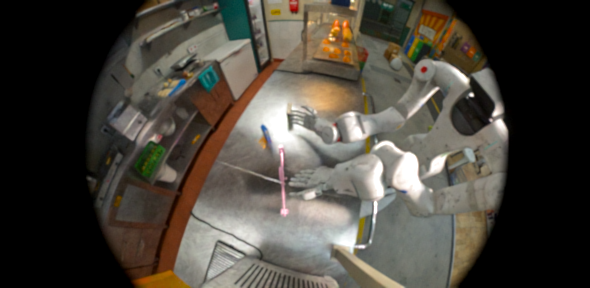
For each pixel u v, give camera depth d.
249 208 0.495
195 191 1.390
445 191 0.255
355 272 0.227
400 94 2.301
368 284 0.163
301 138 0.654
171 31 0.908
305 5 0.521
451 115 0.253
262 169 0.578
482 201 0.131
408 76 2.806
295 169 0.577
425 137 0.381
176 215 1.216
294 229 0.456
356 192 0.274
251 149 0.629
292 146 0.633
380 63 3.043
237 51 1.669
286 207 0.498
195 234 0.424
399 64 2.685
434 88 0.318
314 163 0.589
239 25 1.648
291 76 0.937
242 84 2.122
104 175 0.465
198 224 0.448
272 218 0.477
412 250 0.971
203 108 1.451
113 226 0.424
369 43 4.070
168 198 1.122
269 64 2.827
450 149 0.266
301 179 0.417
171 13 0.757
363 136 0.387
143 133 0.758
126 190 0.611
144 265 0.637
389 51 3.042
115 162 0.548
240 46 1.660
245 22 1.593
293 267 0.382
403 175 0.213
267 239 0.436
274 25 2.060
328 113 0.736
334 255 0.396
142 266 0.604
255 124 0.705
